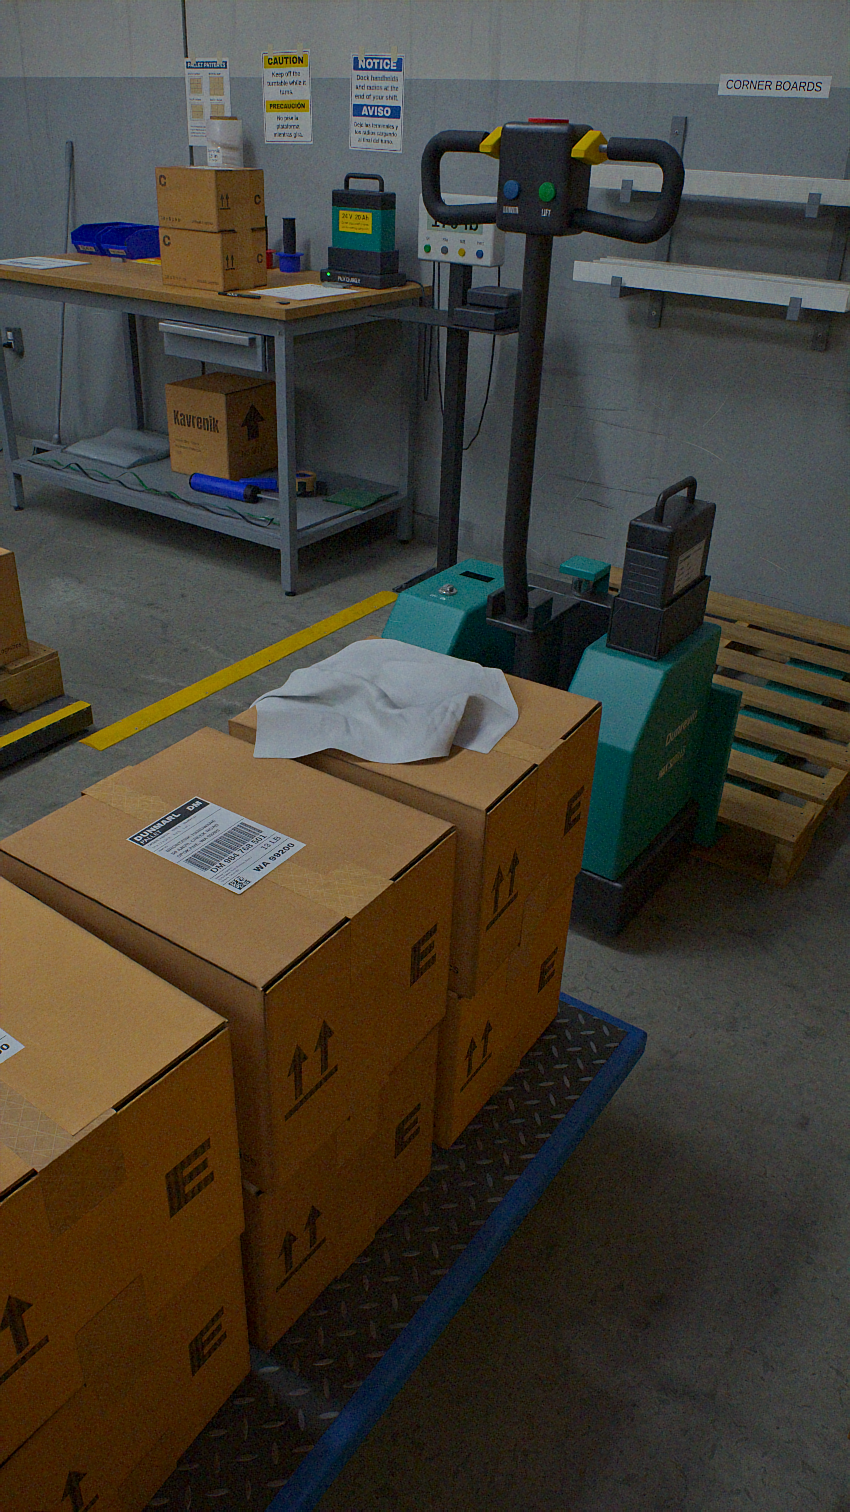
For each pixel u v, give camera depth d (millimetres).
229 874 1067
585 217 1604
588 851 2046
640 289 3104
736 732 2654
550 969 1577
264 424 4056
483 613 2168
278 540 3534
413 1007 1199
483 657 2226
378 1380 1187
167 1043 873
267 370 3302
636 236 1573
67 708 2742
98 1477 975
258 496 3786
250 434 4005
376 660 1487
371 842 1123
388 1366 1201
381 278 3493
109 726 2816
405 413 3834
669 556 1858
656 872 2178
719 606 3331
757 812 2339
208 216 3273
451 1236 1342
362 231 3491
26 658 2707
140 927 1000
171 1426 1065
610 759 1934
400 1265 1305
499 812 1206
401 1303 1263
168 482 3993
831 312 2977
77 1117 805
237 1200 998
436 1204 1381
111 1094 826
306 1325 1236
